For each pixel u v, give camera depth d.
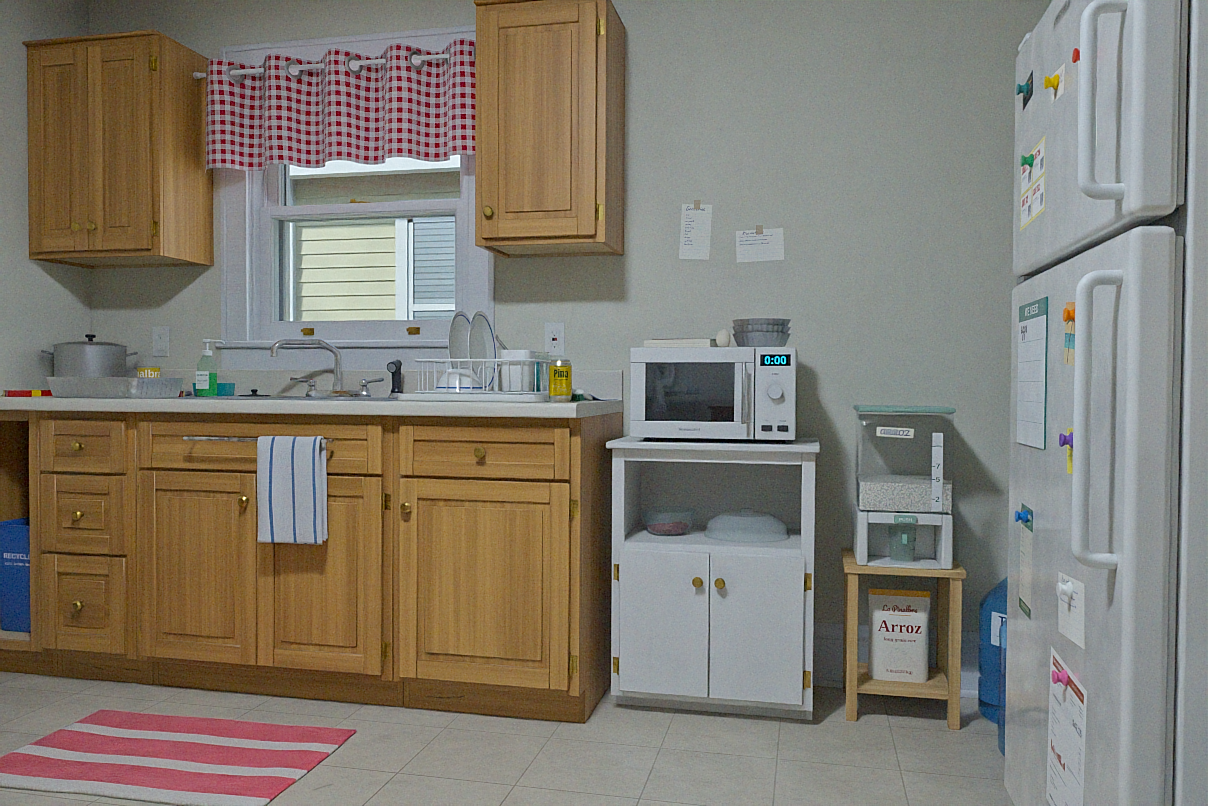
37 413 2.899
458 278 3.247
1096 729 1.362
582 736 2.503
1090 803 1.387
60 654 2.982
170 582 2.784
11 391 2.945
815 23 2.912
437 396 2.620
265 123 3.187
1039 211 1.734
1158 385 1.230
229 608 2.741
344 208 3.337
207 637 2.768
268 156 3.188
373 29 3.244
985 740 2.490
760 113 2.955
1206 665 1.225
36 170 3.198
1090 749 1.390
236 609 2.744
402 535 2.611
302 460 2.586
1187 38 1.227
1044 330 1.672
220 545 2.743
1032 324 1.762
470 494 2.563
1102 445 1.348
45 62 3.180
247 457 2.715
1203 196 1.213
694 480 2.997
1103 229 1.370
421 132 3.119
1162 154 1.223
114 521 2.821
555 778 2.235
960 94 2.821
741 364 2.569
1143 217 1.250
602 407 2.767
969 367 2.833
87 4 3.492
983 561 2.836
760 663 2.572
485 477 2.574
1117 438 1.283
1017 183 1.922
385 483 2.641
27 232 3.235
